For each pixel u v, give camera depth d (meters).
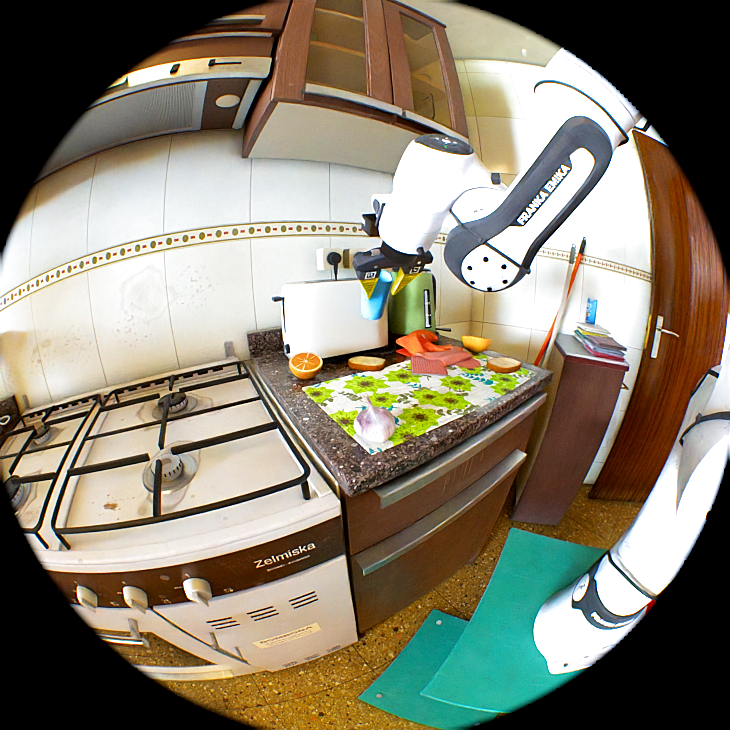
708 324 0.470
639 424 0.847
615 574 0.120
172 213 0.531
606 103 0.071
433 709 0.293
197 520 0.267
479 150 0.950
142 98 0.206
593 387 0.777
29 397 0.358
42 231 0.276
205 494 0.313
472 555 0.828
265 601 0.305
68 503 0.201
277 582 0.308
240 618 0.290
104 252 0.449
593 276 0.917
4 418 0.253
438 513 0.473
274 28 0.204
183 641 0.235
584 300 0.977
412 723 0.245
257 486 0.341
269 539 0.273
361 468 0.320
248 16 0.137
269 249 0.717
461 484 0.505
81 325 0.460
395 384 0.544
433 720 0.241
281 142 0.517
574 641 0.114
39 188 0.195
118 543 0.192
